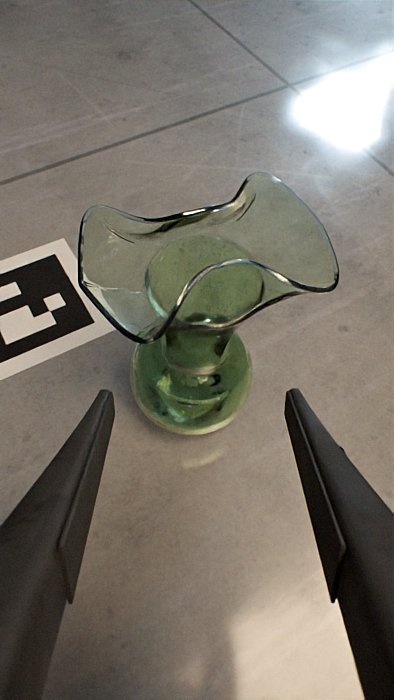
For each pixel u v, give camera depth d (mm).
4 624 88
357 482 123
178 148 438
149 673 238
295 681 240
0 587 95
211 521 276
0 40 505
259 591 260
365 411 318
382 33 569
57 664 237
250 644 247
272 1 589
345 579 105
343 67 526
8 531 108
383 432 312
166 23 546
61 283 353
